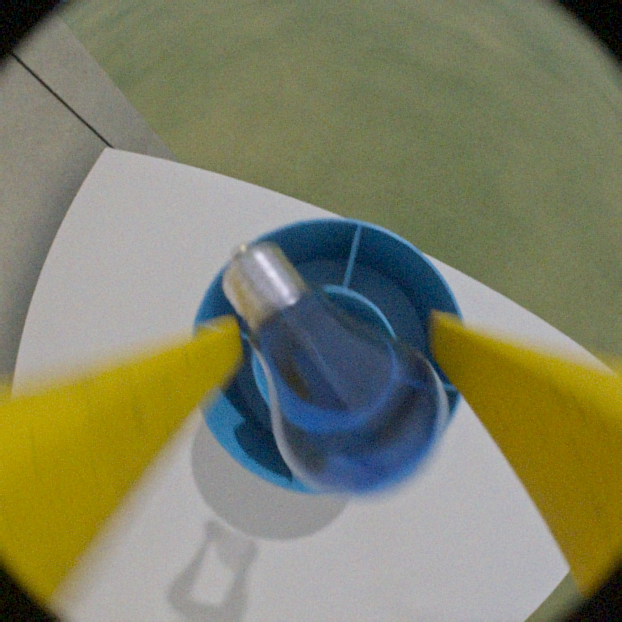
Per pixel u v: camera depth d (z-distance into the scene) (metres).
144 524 0.356
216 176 0.412
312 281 0.334
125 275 0.407
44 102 0.288
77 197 0.445
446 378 0.247
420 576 0.309
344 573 0.323
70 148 0.420
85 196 0.442
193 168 0.419
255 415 0.321
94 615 0.325
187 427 0.062
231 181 0.408
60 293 0.420
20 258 0.420
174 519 0.354
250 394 0.325
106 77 0.381
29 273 0.460
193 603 0.328
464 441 0.335
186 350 0.065
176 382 0.059
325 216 0.387
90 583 0.342
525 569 0.283
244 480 0.354
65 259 0.428
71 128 0.391
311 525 0.339
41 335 0.416
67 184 0.465
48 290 0.425
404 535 0.324
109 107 0.445
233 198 0.404
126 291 0.403
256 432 0.289
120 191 0.431
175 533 0.351
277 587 0.326
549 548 0.283
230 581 0.333
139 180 0.428
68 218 0.441
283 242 0.265
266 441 0.286
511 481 0.318
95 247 0.421
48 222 0.461
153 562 0.345
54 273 0.428
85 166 0.487
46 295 0.425
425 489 0.332
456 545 0.312
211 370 0.078
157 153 0.678
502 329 0.348
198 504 0.355
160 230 0.410
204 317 0.247
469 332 0.069
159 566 0.343
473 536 0.311
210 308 0.252
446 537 0.317
